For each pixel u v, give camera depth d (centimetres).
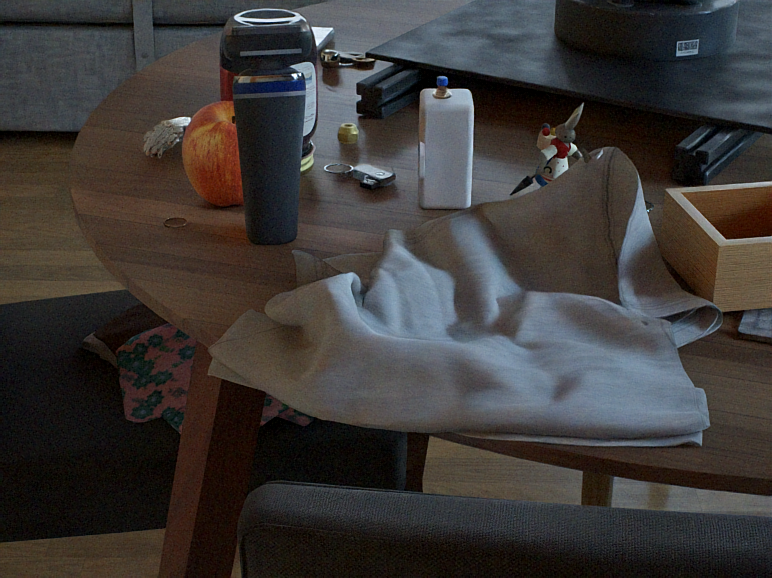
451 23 163.7
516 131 146.0
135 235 123.9
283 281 116.7
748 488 93.8
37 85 349.5
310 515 72.1
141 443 154.2
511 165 138.3
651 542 69.8
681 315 110.6
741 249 109.9
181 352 163.1
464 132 126.1
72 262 302.5
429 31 161.0
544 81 147.0
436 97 126.6
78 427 156.1
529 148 142.1
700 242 112.6
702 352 107.4
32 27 345.9
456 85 157.7
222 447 135.8
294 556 72.3
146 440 154.6
